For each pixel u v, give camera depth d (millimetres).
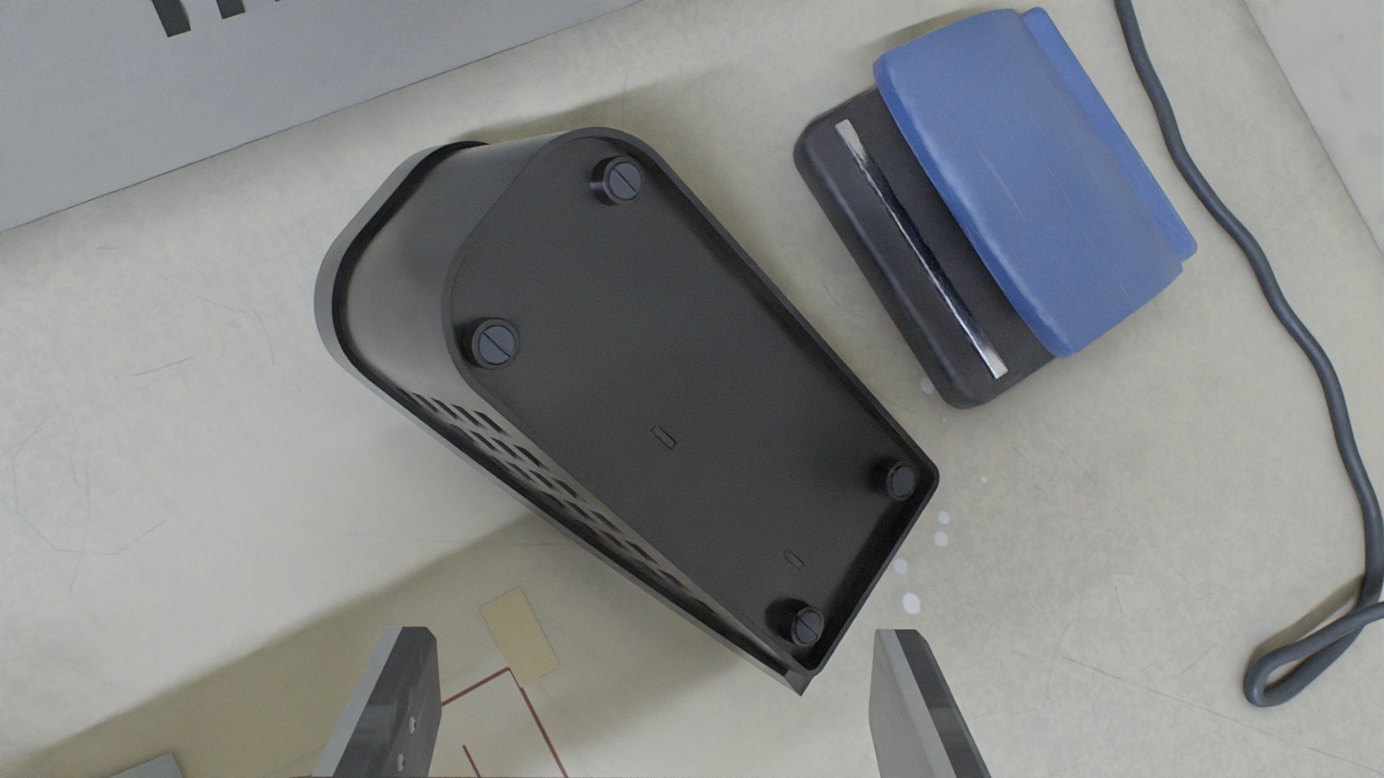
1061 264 356
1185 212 450
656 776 374
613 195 293
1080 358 430
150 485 360
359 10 326
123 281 370
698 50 422
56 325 363
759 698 385
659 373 314
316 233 384
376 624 366
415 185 338
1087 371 430
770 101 424
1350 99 453
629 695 377
